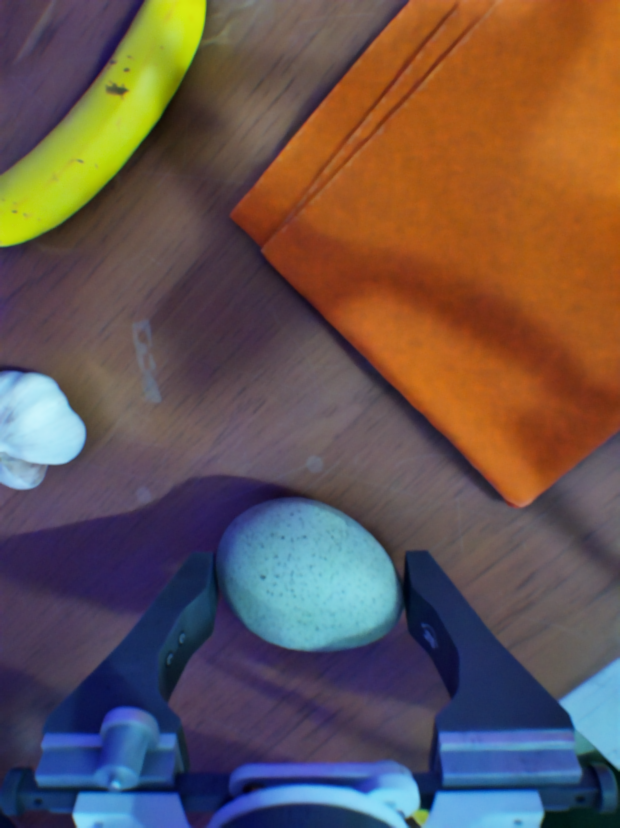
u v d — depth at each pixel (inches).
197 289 11.31
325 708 11.75
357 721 11.61
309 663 11.72
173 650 8.85
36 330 12.37
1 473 11.35
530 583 10.39
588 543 10.04
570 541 10.12
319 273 10.40
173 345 11.59
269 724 12.14
